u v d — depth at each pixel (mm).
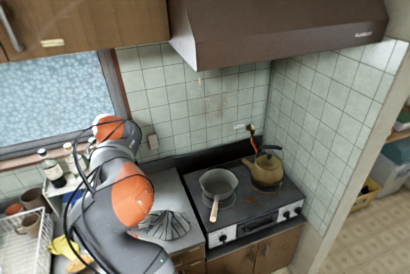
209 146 1549
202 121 1420
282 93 1339
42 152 1054
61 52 665
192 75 1236
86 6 627
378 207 2209
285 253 1586
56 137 1223
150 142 1351
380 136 920
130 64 1097
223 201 1244
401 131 1724
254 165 1336
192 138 1464
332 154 1098
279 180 1314
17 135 1160
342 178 1075
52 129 1205
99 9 641
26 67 1019
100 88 1179
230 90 1369
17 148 1182
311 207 1344
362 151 948
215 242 1241
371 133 892
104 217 572
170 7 679
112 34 686
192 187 1385
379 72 802
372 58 812
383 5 722
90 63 1101
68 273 1018
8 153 1180
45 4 595
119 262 580
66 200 1201
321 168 1190
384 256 1850
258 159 1330
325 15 660
